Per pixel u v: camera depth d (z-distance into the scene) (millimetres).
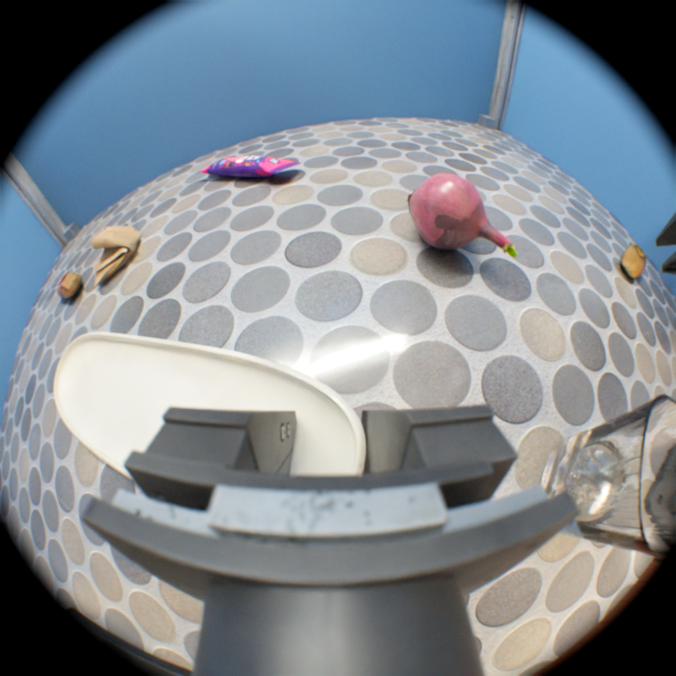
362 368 174
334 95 401
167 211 315
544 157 405
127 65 148
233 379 165
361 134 401
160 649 59
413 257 221
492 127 483
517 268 212
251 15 167
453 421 59
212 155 427
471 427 58
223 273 227
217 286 220
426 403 159
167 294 222
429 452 51
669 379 132
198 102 315
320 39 259
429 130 422
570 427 139
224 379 166
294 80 345
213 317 203
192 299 215
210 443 51
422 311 193
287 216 263
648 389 135
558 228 248
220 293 215
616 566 66
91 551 96
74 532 101
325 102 414
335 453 138
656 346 155
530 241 232
